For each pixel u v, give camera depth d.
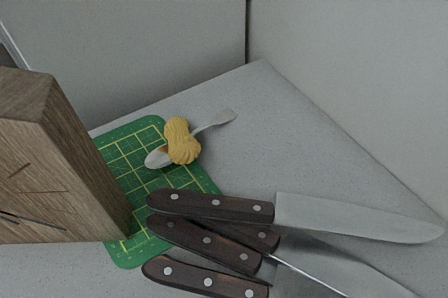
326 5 0.318
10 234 0.287
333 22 0.321
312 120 0.388
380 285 0.277
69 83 0.351
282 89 0.413
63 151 0.199
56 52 0.322
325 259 0.287
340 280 0.275
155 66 0.394
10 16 0.281
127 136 0.366
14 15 0.282
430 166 0.312
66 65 0.336
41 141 0.187
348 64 0.332
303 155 0.363
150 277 0.276
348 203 0.308
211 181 0.340
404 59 0.280
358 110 0.352
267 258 0.294
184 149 0.330
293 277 0.279
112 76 0.372
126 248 0.302
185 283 0.272
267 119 0.387
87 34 0.326
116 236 0.297
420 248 0.312
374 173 0.353
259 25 0.419
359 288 0.272
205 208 0.276
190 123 0.382
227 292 0.269
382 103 0.322
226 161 0.357
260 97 0.405
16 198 0.238
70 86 0.354
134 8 0.333
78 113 0.382
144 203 0.325
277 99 0.404
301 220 0.288
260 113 0.392
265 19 0.403
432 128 0.291
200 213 0.277
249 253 0.285
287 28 0.379
